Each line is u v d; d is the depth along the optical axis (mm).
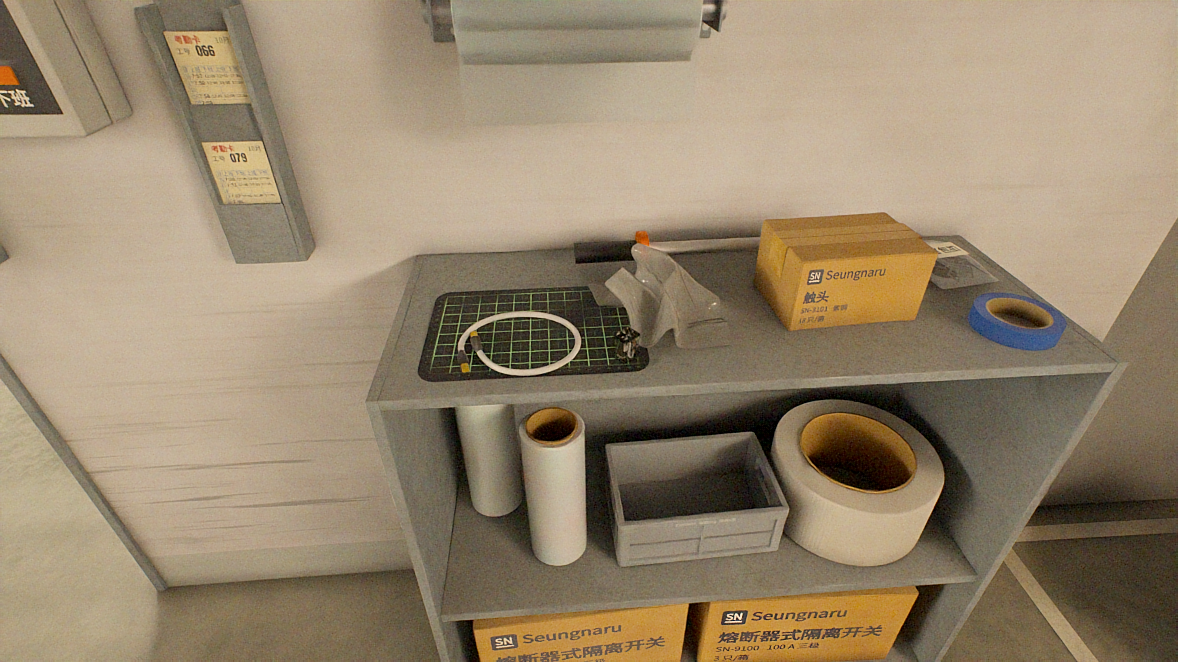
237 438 1264
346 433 1280
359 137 937
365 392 1221
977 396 1066
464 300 923
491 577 1086
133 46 845
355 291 1089
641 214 1048
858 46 918
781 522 1074
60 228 983
